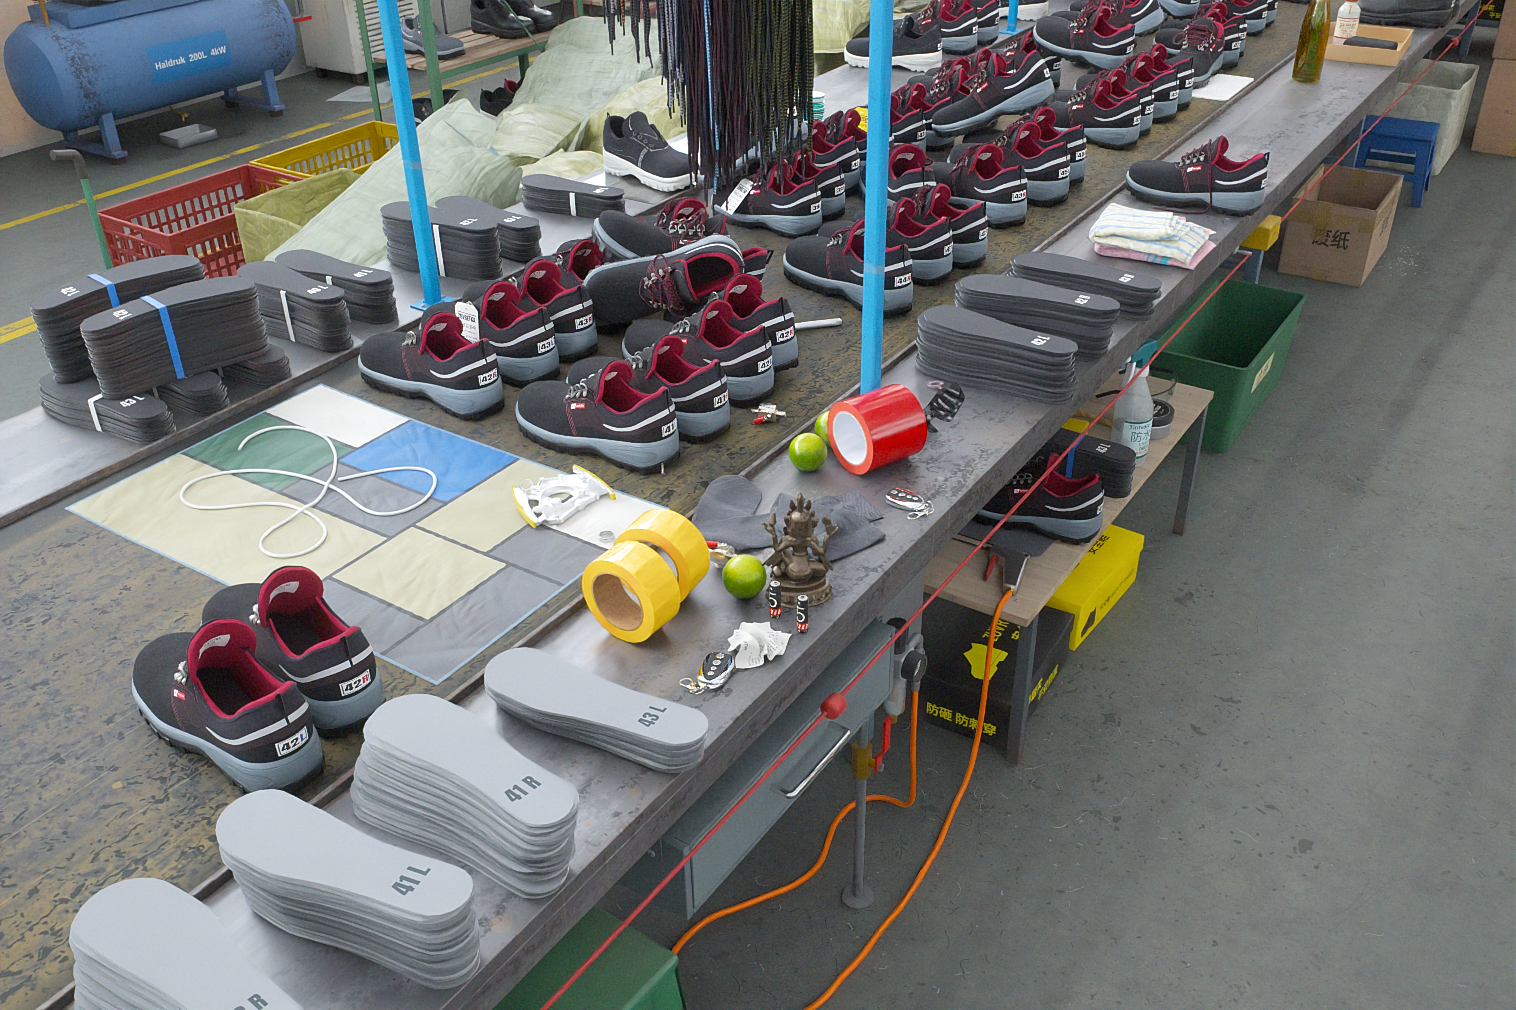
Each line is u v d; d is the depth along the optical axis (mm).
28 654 1646
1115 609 2958
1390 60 3930
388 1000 1210
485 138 3090
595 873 1361
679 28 1929
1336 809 2434
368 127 5185
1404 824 2401
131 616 1710
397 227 2648
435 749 1349
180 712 1451
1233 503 3323
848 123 3124
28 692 1584
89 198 3395
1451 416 3689
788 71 1910
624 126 3086
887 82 1812
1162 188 2933
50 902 1312
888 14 1764
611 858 1380
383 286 2441
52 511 1928
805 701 1752
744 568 1691
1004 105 3098
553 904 1310
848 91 3781
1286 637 2865
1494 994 2093
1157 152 3273
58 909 1304
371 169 3171
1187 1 4115
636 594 1597
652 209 2956
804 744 1732
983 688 2399
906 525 1867
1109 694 2714
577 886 1339
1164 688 2728
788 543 1681
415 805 1360
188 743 1468
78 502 1947
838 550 1802
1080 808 2445
